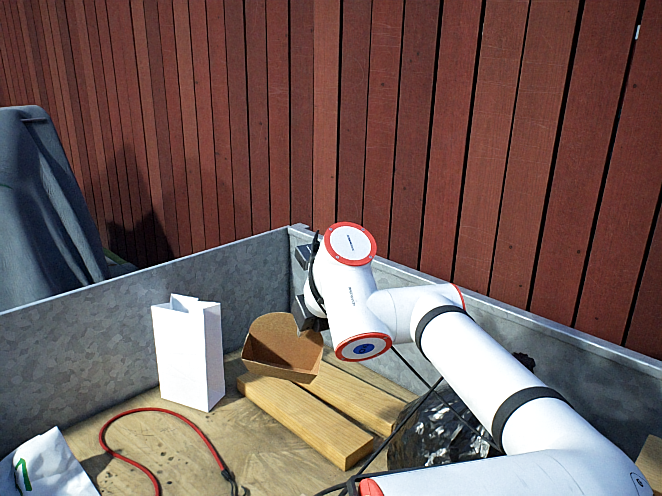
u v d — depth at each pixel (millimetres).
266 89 1995
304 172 1965
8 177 1996
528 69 1317
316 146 1889
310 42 1786
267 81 1986
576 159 1294
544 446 484
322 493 505
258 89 2026
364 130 1721
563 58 1256
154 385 1418
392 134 1648
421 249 1702
